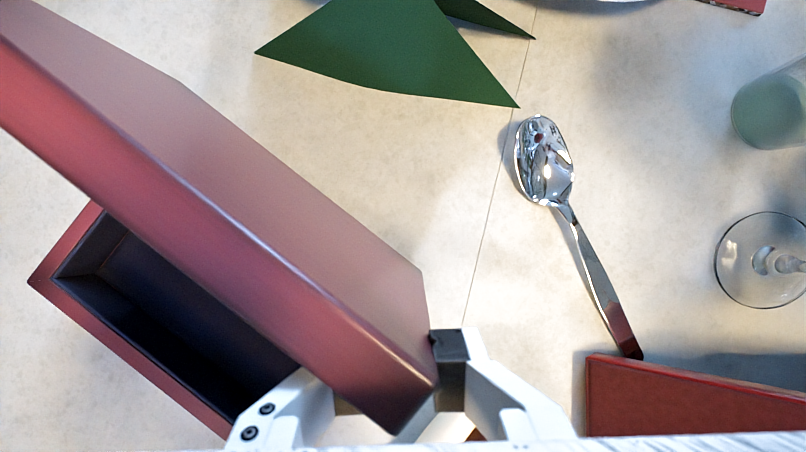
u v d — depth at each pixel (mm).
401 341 92
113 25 286
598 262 274
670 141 283
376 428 282
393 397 86
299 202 158
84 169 87
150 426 283
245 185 121
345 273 111
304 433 91
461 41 233
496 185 283
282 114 285
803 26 283
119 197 87
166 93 168
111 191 87
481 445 64
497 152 283
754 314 281
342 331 86
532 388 85
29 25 111
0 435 283
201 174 99
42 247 285
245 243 86
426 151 284
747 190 282
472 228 283
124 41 286
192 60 285
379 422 87
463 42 234
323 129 284
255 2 285
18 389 284
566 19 284
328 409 99
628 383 250
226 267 86
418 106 284
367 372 86
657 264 282
